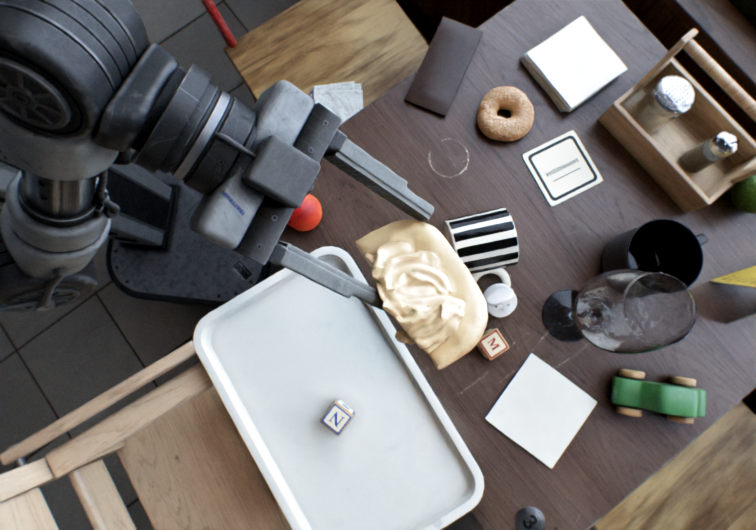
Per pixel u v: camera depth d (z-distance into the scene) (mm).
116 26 243
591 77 718
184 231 1218
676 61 743
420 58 1051
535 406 665
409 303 340
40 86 221
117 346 1434
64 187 328
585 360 677
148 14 1598
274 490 629
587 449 659
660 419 663
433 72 738
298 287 685
